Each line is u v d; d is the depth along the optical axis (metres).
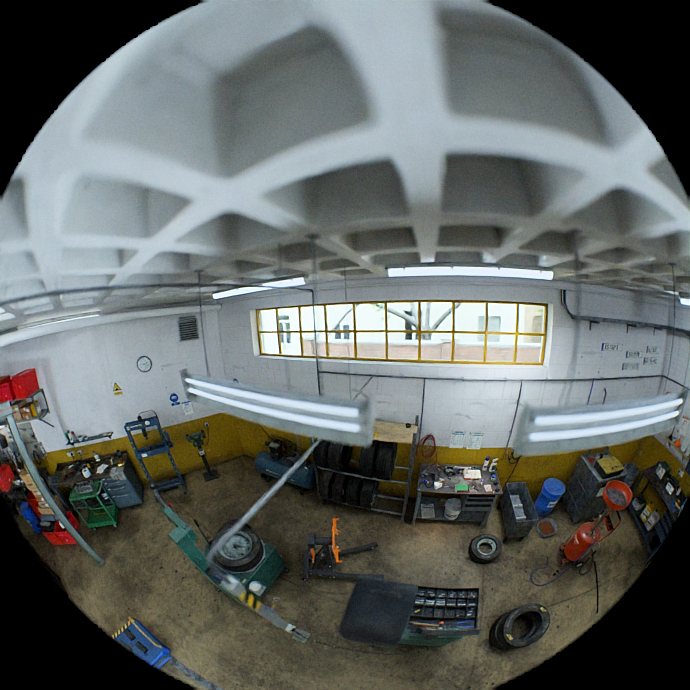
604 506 1.173
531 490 2.364
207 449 3.942
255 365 3.803
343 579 1.779
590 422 0.594
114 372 2.592
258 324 3.798
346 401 1.027
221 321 3.958
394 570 1.858
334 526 1.960
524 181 0.525
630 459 1.392
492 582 1.274
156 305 3.097
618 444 1.582
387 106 0.225
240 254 1.154
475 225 1.076
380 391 3.040
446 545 2.096
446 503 2.530
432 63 0.114
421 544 2.213
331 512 3.005
